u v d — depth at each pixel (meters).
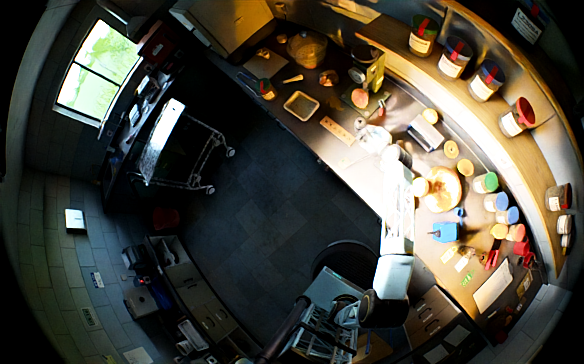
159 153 1.360
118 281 1.285
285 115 1.054
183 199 2.347
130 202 2.092
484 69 0.288
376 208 0.830
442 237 0.613
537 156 0.272
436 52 0.456
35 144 0.591
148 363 0.730
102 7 0.575
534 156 0.280
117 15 0.746
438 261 0.683
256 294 1.817
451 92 0.427
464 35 0.334
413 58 0.480
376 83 0.817
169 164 2.304
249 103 2.275
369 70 0.662
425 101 0.797
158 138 1.406
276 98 1.095
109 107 1.580
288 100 1.033
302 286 1.700
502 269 0.510
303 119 0.984
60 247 0.744
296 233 1.821
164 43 1.246
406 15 0.469
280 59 1.136
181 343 1.190
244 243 1.963
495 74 0.268
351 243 1.461
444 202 0.701
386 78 0.917
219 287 1.962
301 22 1.051
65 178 1.261
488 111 0.375
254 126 2.183
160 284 1.459
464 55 0.307
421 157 0.802
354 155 0.904
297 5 0.885
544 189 0.241
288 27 1.199
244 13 0.938
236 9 0.878
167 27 1.166
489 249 0.584
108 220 1.737
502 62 0.266
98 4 0.500
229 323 1.620
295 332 0.706
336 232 1.713
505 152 0.342
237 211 2.054
